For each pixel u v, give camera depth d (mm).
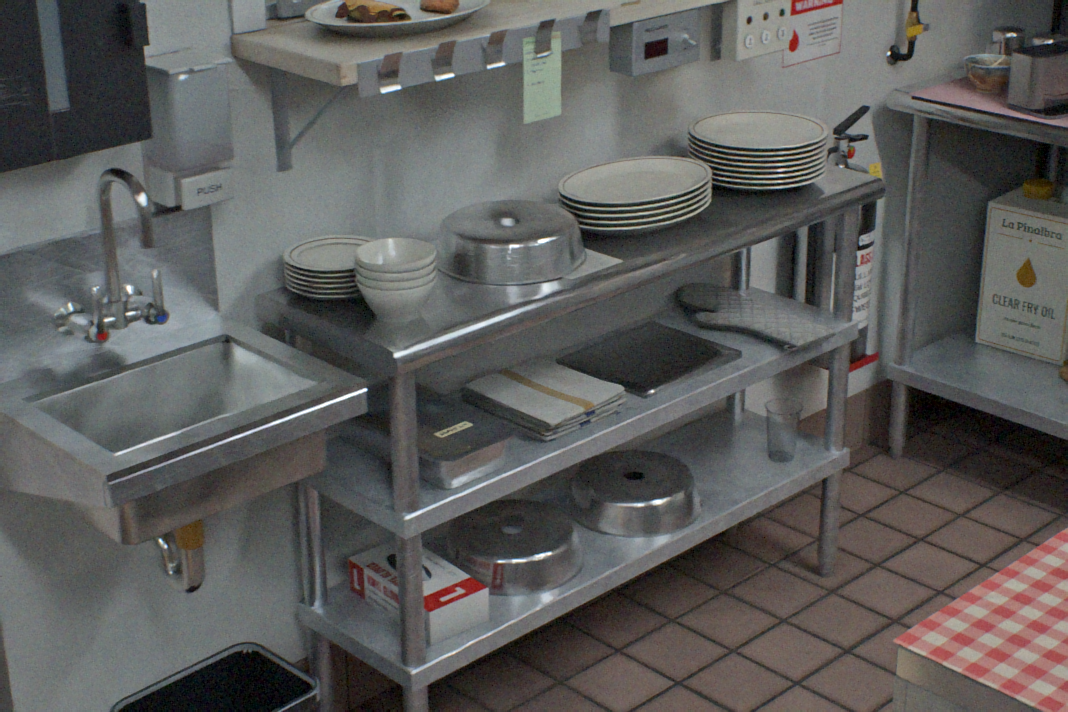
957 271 4341
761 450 3548
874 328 4145
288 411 2418
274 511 2972
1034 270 4030
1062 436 3788
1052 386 3953
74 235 2533
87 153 2525
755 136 3286
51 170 2492
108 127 2398
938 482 4062
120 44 2376
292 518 3005
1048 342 4062
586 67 3205
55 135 2345
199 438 2331
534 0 2861
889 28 3844
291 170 2794
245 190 2741
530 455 2894
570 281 2819
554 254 2824
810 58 3671
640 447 3567
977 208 4323
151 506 2345
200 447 2328
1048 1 4286
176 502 2373
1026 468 4125
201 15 2595
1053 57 3563
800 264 3738
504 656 3393
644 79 3326
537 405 2978
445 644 2883
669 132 3420
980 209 4335
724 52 3091
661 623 3501
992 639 1773
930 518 3899
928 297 4278
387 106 2897
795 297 3783
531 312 2731
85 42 2338
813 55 3675
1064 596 1850
